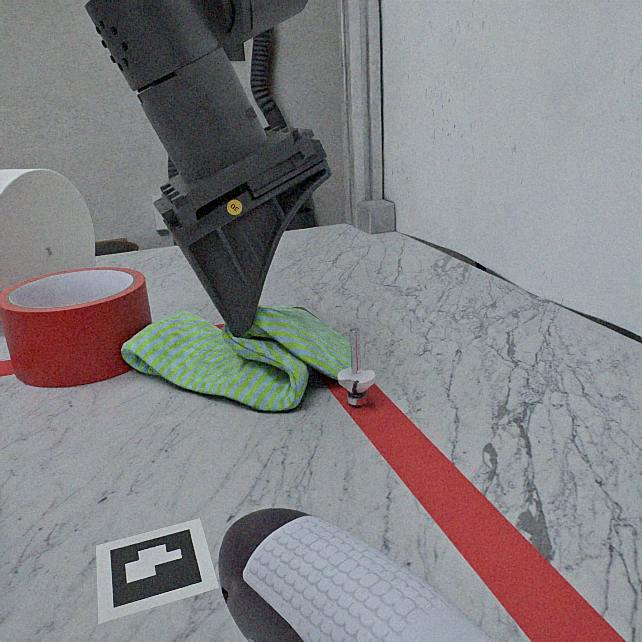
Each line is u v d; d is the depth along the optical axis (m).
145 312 0.469
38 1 1.268
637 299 0.465
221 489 0.319
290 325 0.410
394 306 0.554
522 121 0.546
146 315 0.471
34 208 0.537
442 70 0.662
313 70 1.508
